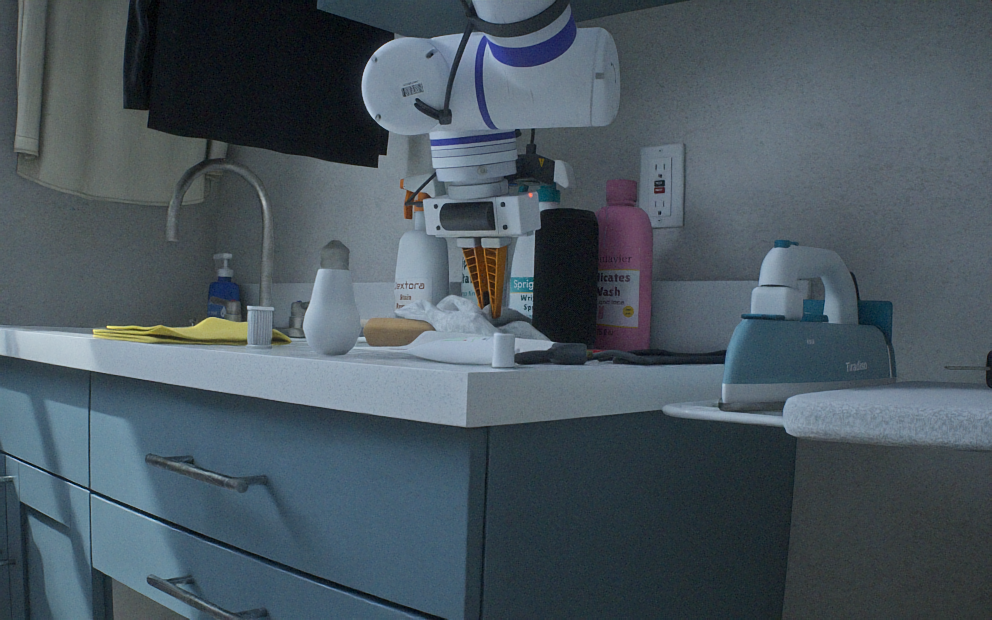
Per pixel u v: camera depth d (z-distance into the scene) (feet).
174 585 2.819
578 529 2.481
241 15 4.337
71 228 5.640
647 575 2.760
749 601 3.335
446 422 2.124
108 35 5.423
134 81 3.898
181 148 5.873
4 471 4.215
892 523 3.318
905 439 1.863
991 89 3.108
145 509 3.194
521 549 2.301
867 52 3.456
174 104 4.077
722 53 3.909
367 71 3.035
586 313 3.700
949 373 3.204
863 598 3.370
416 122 3.015
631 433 2.667
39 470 3.895
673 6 4.081
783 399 2.444
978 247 3.144
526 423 2.307
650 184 4.118
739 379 2.365
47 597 3.909
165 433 3.102
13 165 5.321
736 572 3.233
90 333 5.490
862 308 2.980
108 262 5.846
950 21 3.213
